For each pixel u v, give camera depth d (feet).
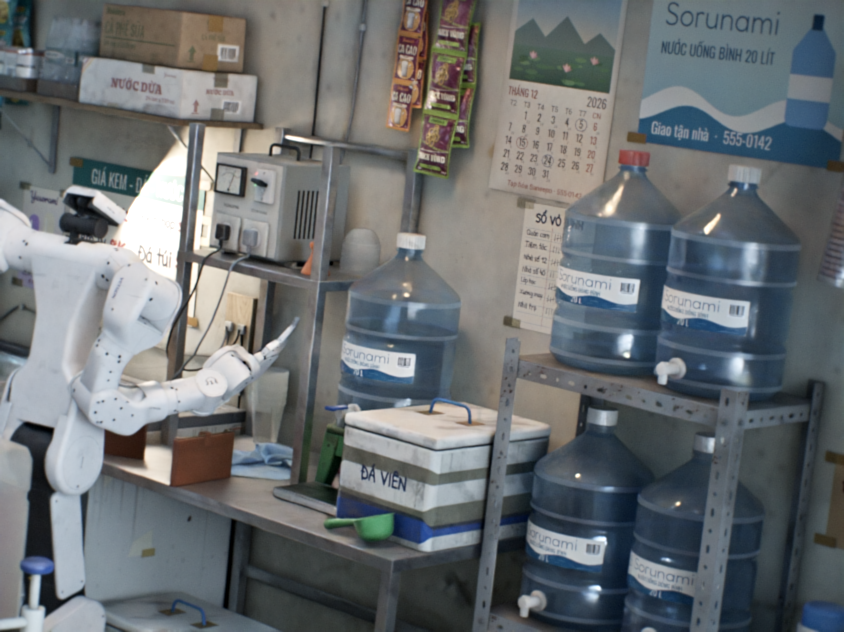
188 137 16.924
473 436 14.799
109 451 16.643
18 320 20.269
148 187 18.908
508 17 16.070
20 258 15.707
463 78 16.279
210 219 18.377
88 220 15.521
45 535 15.678
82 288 15.366
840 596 14.300
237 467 16.639
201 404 15.792
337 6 17.277
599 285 14.370
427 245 16.705
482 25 16.246
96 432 15.583
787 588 14.414
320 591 17.554
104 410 15.161
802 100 14.355
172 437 17.250
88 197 15.540
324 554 17.596
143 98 17.531
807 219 14.371
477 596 15.032
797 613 14.532
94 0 19.344
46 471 15.411
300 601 17.807
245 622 16.824
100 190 19.358
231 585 18.193
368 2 17.042
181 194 18.615
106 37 18.023
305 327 16.107
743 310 13.739
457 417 15.348
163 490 15.915
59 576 15.771
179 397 15.615
